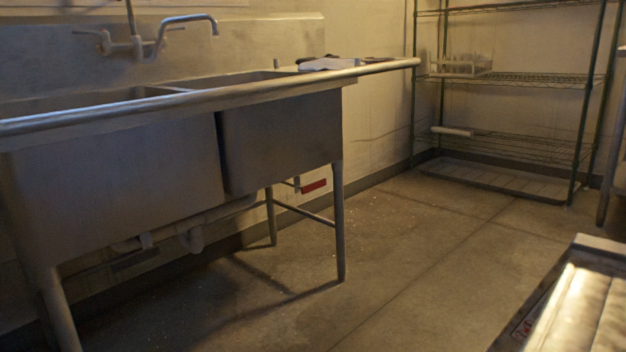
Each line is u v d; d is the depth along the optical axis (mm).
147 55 1499
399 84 2765
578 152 2138
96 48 1369
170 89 1295
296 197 2281
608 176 1964
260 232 2135
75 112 842
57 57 1302
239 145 1197
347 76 1406
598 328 385
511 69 2687
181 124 1051
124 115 908
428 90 3048
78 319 1561
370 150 2685
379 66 1523
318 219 1743
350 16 2289
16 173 822
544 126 2636
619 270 468
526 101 2674
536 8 2460
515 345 594
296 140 1355
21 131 779
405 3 2625
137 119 931
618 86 2297
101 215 958
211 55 1681
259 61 1856
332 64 1637
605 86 2306
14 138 775
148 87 1419
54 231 894
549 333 380
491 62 2684
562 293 437
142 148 992
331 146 1487
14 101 1216
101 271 1592
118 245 1295
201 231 1503
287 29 1931
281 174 1340
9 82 1228
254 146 1235
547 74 2541
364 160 2661
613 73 2297
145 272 1722
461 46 2889
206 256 1923
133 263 1008
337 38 2251
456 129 2928
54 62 1299
